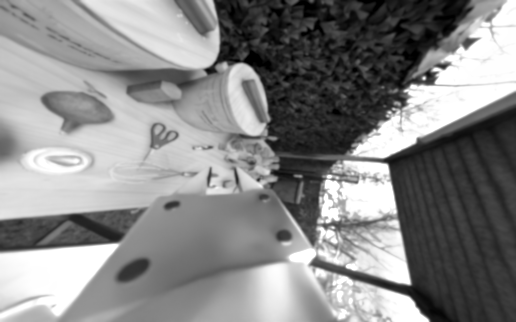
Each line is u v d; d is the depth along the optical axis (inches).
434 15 14.07
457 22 14.52
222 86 12.31
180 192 3.44
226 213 2.26
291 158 91.30
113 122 11.88
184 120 17.70
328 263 42.75
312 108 33.63
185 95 14.85
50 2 4.93
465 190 25.52
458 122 22.72
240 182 4.53
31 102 8.40
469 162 24.89
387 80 23.61
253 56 30.05
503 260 20.52
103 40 6.35
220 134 25.25
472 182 24.40
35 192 8.96
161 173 16.33
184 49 7.92
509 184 20.05
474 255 23.93
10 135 7.97
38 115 8.67
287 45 20.18
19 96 8.04
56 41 6.96
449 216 28.53
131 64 8.54
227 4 16.04
